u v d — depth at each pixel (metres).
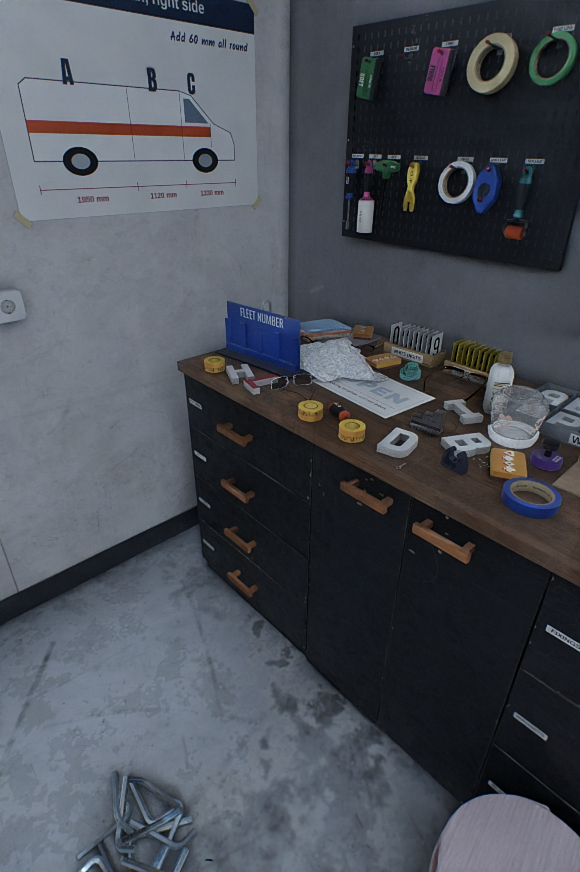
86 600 1.922
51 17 1.285
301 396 1.407
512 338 1.524
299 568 1.527
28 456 1.665
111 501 1.953
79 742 1.467
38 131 1.355
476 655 1.104
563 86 1.213
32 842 1.256
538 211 1.343
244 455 1.546
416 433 1.233
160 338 1.837
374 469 1.118
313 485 1.337
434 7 1.380
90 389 1.726
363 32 1.534
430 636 1.194
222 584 2.000
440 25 1.369
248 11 1.617
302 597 1.571
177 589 1.975
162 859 1.215
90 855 1.235
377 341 1.812
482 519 0.951
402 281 1.741
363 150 1.685
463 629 1.107
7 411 1.568
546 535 0.914
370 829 1.289
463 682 1.162
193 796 1.349
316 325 1.863
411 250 1.676
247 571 1.793
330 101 1.716
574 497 1.015
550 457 1.102
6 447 1.606
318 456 1.281
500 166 1.375
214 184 1.757
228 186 1.797
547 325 1.437
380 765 1.423
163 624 1.830
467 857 0.963
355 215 1.775
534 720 1.043
